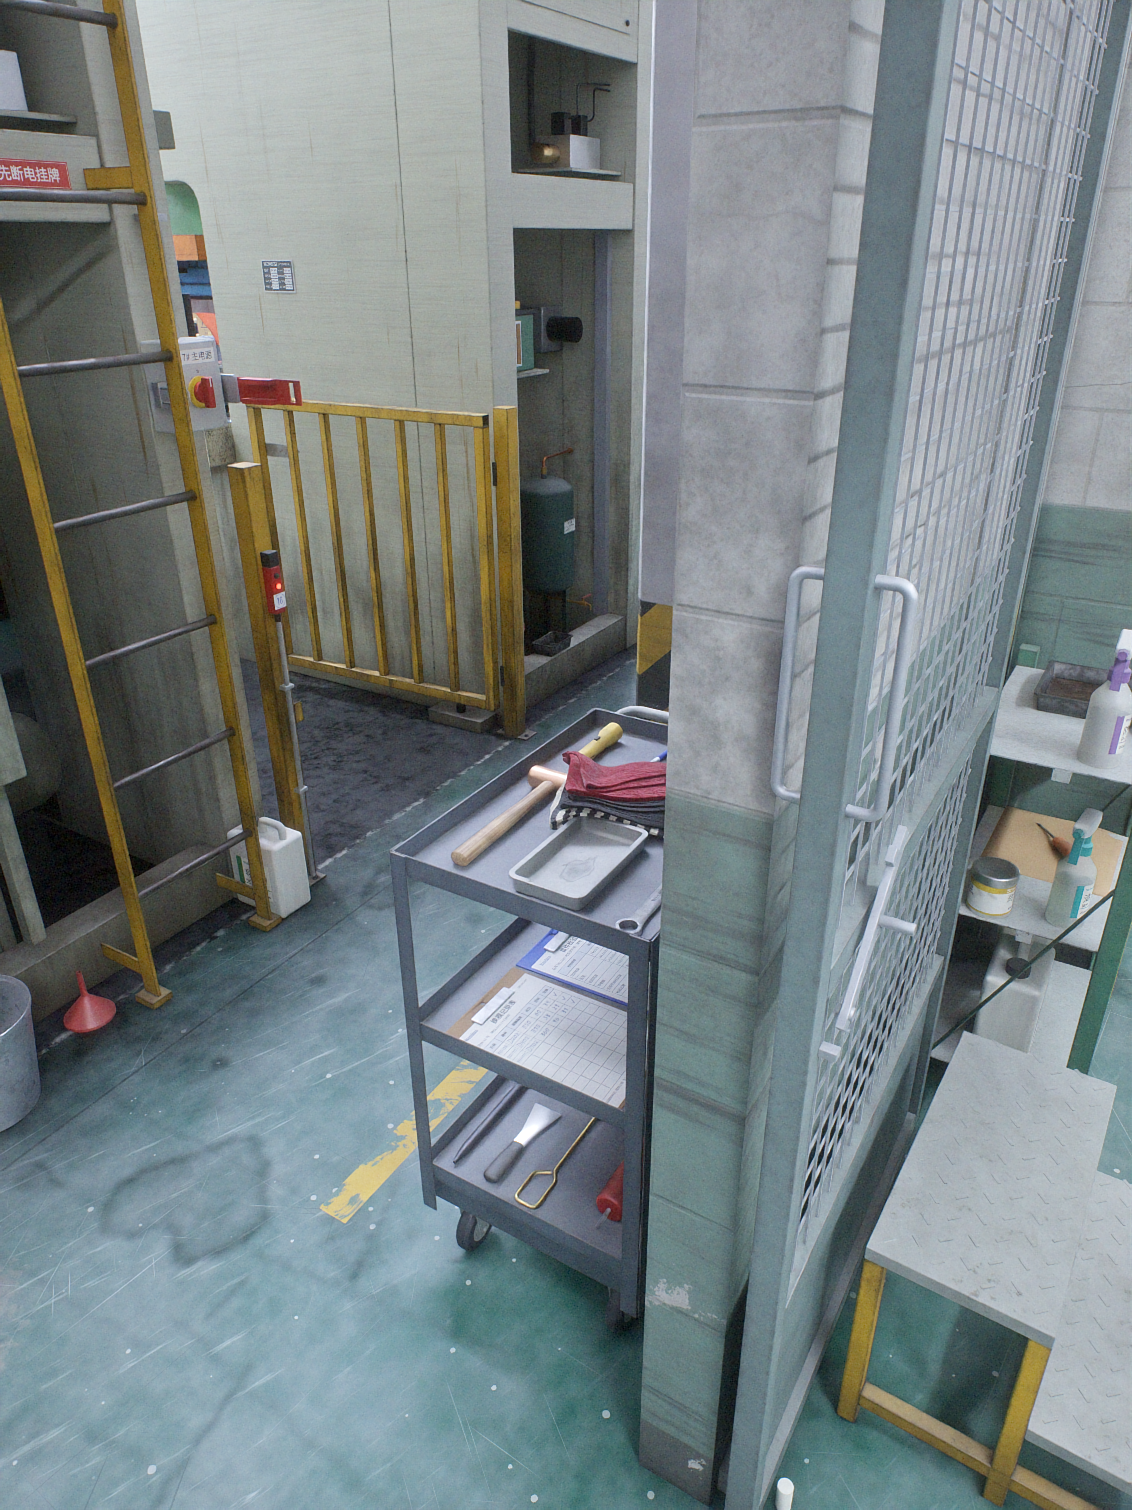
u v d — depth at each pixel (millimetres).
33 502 2068
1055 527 2260
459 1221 1928
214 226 3886
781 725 960
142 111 2196
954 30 708
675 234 1956
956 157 845
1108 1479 1426
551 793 1794
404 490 3735
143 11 3678
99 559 2740
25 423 1983
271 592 2702
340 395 3886
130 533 2630
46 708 3170
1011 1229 1535
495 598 3764
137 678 2859
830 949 1044
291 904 2939
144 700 2883
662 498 2182
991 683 1745
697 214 844
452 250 3409
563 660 4398
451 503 3812
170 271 2385
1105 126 1381
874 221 746
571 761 1731
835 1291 1809
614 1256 1663
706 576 966
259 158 3663
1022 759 1912
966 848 1884
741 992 1140
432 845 1641
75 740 3154
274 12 3410
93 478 2622
